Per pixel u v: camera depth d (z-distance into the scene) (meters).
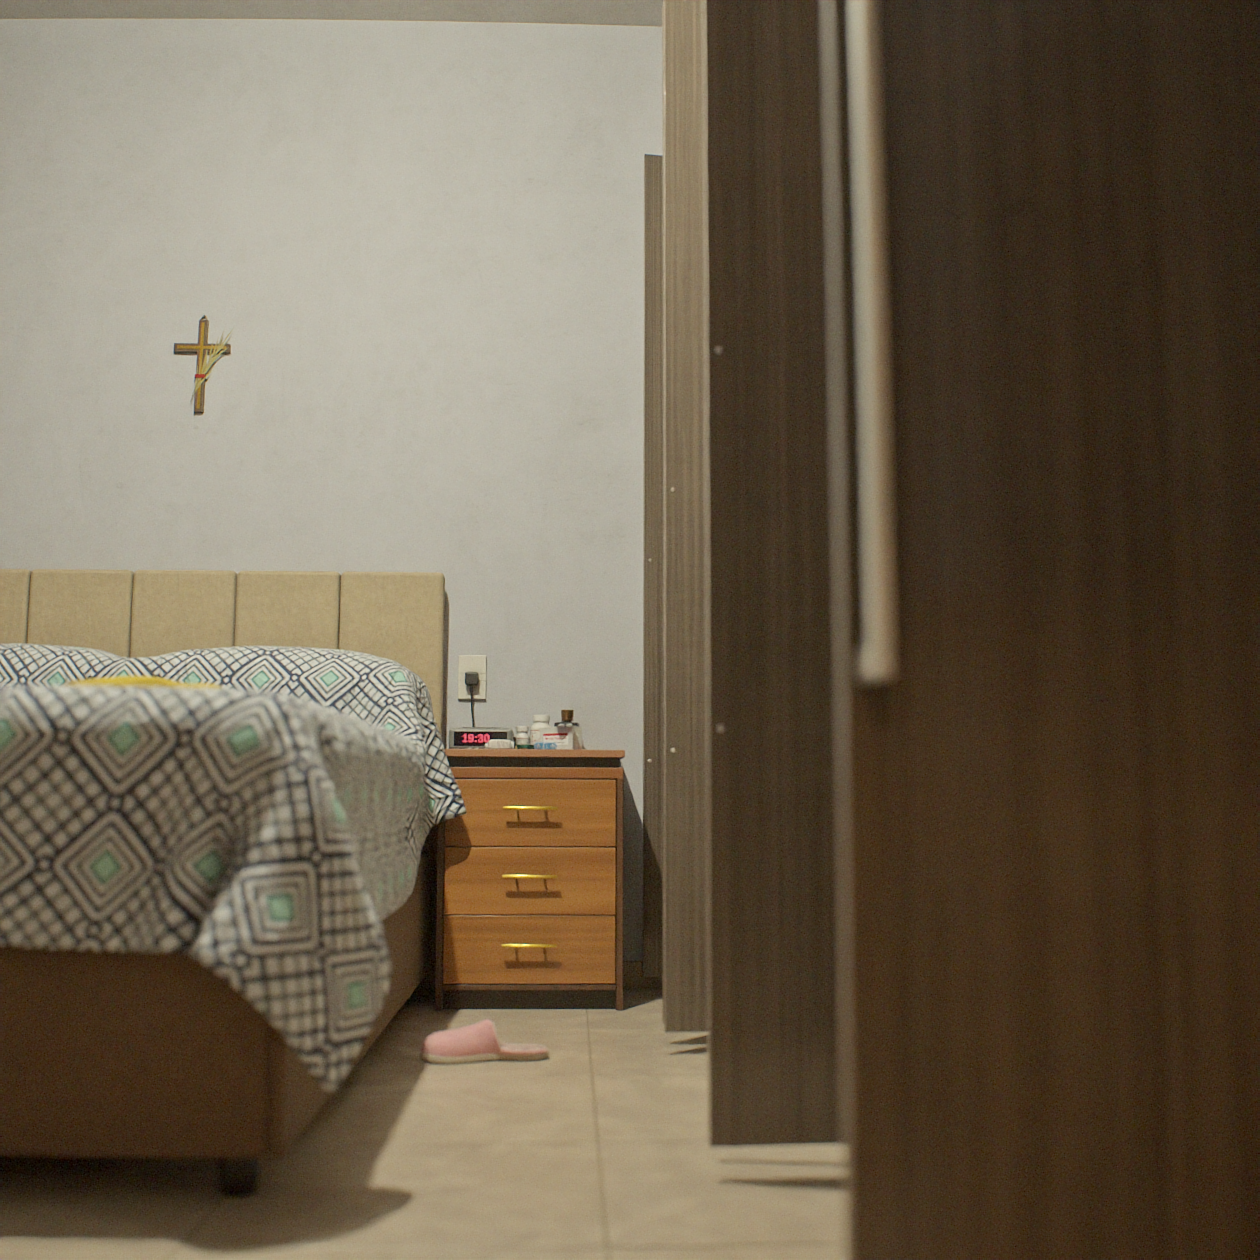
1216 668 1.010
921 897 0.955
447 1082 2.441
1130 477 1.018
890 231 1.013
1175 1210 0.956
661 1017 3.179
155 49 3.927
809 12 2.028
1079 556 1.004
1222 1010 0.979
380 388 3.833
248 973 1.604
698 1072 2.541
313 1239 1.558
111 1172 1.818
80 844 1.694
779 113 2.004
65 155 3.875
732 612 1.907
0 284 3.820
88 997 1.697
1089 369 1.024
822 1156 1.939
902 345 1.003
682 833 2.765
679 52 2.971
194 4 3.870
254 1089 1.693
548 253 3.903
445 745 3.720
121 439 3.782
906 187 1.019
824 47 2.023
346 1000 1.696
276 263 3.864
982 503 0.997
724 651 1.899
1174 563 1.015
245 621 3.651
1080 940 0.969
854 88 1.023
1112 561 1.008
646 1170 1.867
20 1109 1.676
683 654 2.809
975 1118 0.942
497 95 3.955
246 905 1.639
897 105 1.026
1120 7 1.068
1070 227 1.036
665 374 2.878
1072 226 1.036
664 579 2.839
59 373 3.797
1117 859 0.980
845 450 0.986
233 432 3.799
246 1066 1.696
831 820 1.883
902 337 1.004
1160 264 1.044
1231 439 1.035
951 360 1.007
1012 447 1.006
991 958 0.957
